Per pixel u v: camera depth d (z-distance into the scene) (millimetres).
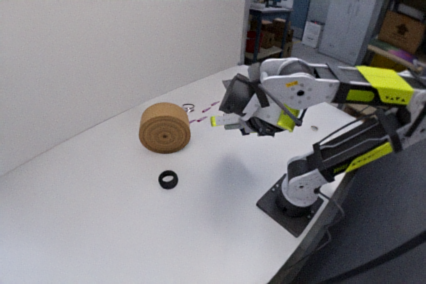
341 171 355
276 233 462
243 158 645
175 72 906
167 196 539
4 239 387
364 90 239
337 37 3192
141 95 845
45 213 468
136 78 783
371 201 533
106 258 403
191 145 684
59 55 529
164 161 631
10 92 465
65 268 369
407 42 1010
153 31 718
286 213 477
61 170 585
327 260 540
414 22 908
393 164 527
